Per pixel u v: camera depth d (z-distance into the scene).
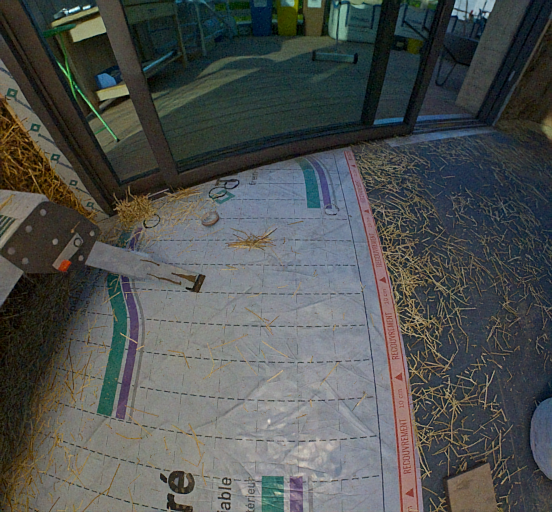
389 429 0.485
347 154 1.121
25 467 0.358
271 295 0.699
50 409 0.458
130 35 0.469
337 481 0.419
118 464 0.410
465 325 0.634
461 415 0.487
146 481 0.396
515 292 0.692
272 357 0.595
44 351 0.553
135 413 0.491
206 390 0.541
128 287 0.702
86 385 0.510
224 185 0.966
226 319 0.654
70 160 0.634
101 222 0.866
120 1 0.391
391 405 0.520
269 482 0.420
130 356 0.577
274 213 0.885
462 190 1.007
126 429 0.464
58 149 0.583
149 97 0.633
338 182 0.994
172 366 0.571
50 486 0.346
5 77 0.363
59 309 0.623
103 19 0.403
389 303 0.682
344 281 0.726
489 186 1.045
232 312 0.667
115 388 0.522
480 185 1.043
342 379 0.563
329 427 0.495
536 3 0.817
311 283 0.722
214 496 0.394
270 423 0.502
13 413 0.425
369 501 0.388
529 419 0.451
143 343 0.602
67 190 0.696
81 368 0.540
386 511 0.371
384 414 0.508
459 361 0.573
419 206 0.926
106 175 0.820
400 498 0.385
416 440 0.461
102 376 0.536
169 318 0.649
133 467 0.412
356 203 0.923
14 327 0.532
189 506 0.375
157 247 0.795
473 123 1.533
